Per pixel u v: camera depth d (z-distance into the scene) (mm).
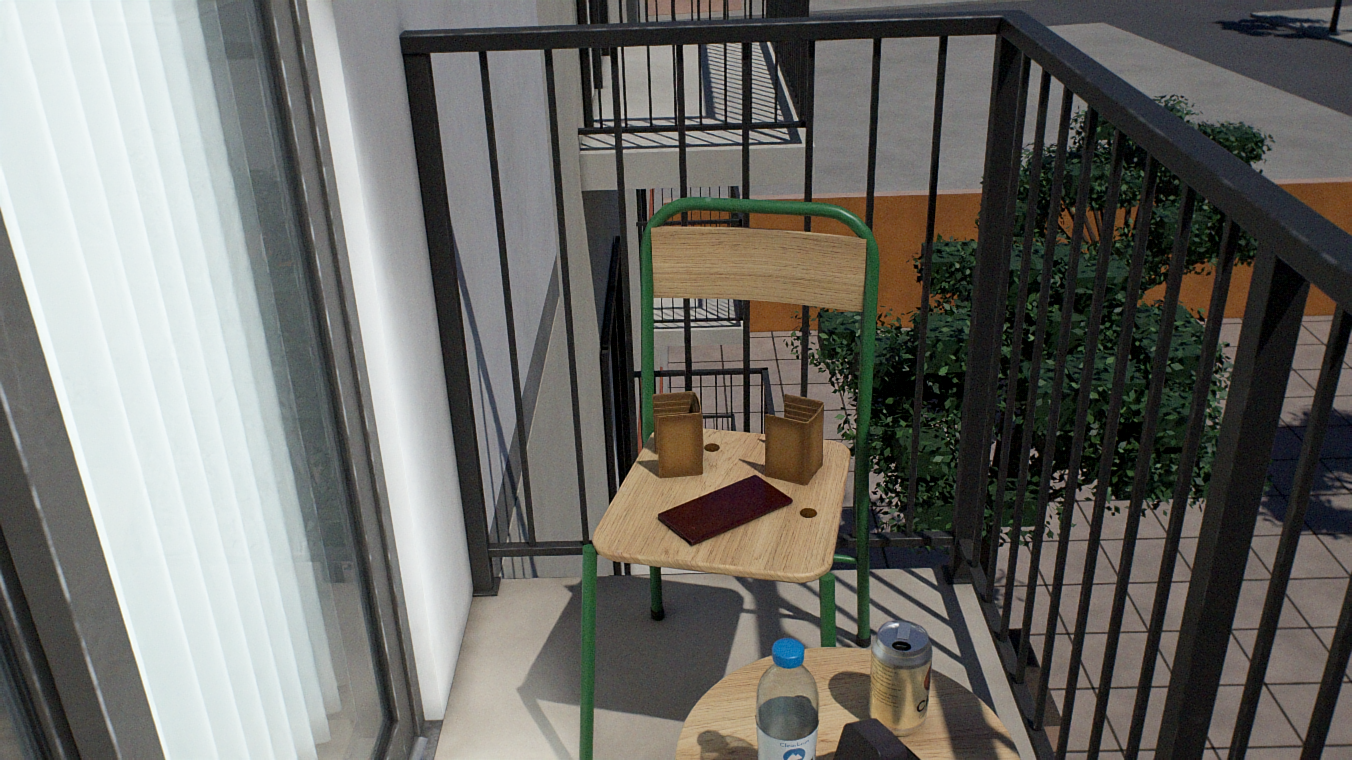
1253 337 1070
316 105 1539
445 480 2133
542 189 3729
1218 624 1205
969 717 1371
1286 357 1069
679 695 2090
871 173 1991
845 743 1242
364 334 1726
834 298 1886
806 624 2251
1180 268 1271
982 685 2087
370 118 1689
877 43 1895
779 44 6235
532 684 2128
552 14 4173
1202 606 1195
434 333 2076
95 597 952
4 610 917
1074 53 1604
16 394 848
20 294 857
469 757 1974
